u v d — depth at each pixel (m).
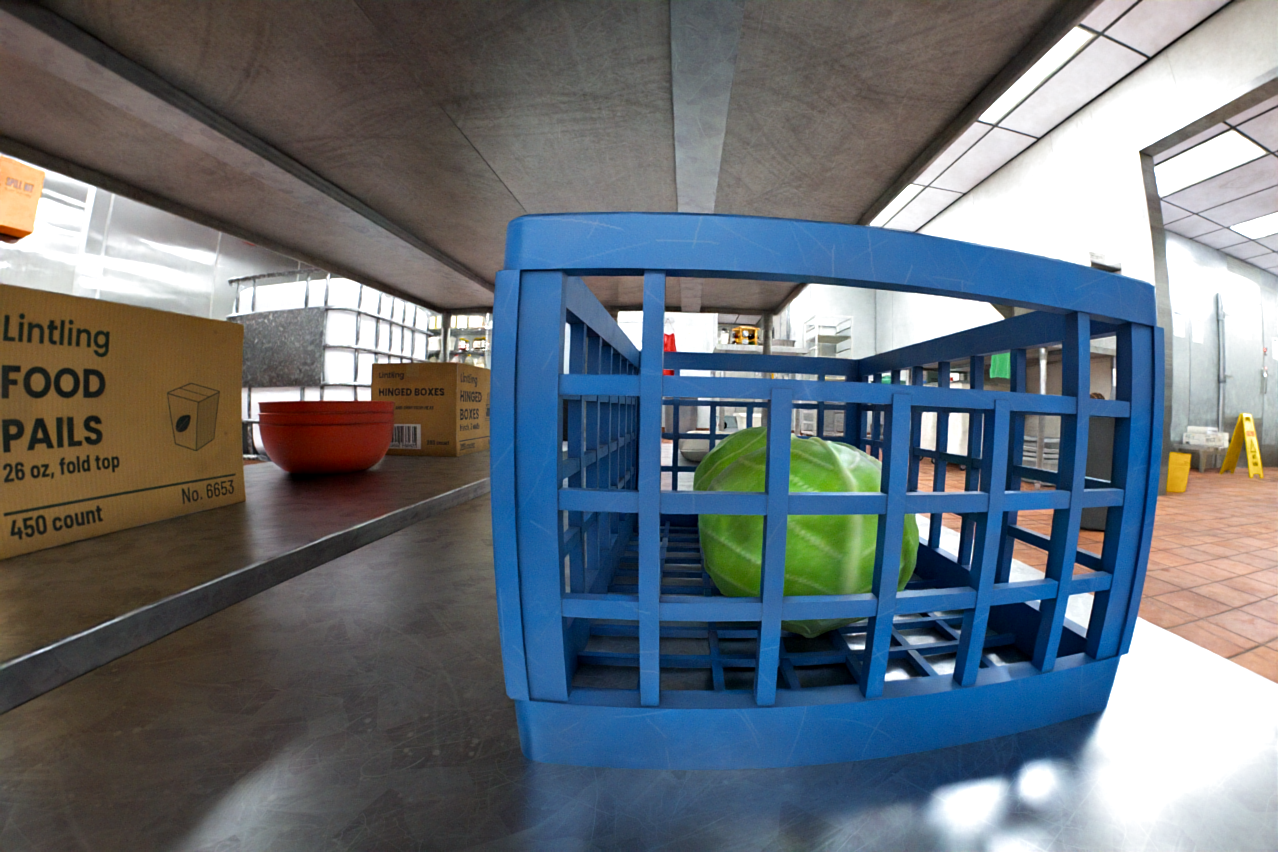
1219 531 1.352
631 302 2.130
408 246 1.152
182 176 0.586
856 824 0.154
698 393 0.182
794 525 0.256
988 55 0.460
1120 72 1.981
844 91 0.594
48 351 0.257
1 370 0.200
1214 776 0.127
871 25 0.450
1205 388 3.738
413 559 0.447
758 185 0.941
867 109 0.633
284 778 0.137
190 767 0.120
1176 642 0.253
